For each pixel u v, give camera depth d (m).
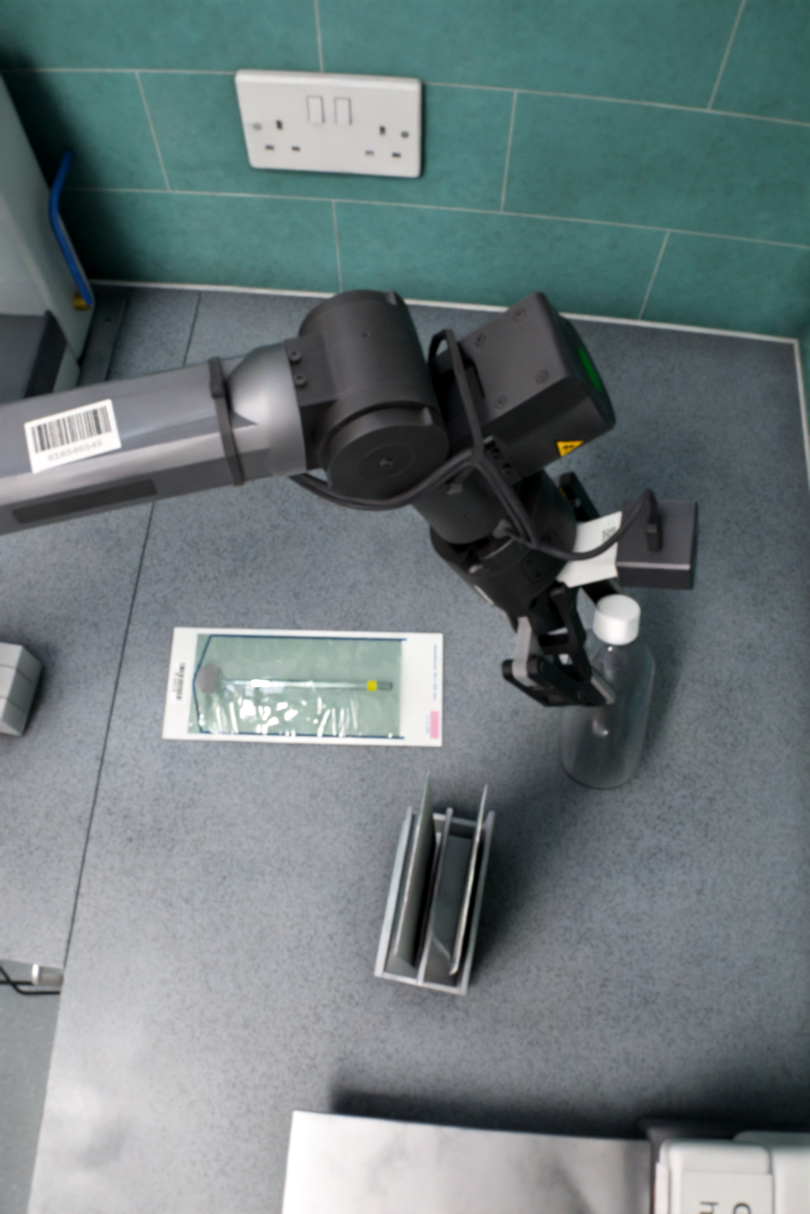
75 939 0.660
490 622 0.752
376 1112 0.620
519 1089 0.626
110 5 0.601
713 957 0.658
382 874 0.680
